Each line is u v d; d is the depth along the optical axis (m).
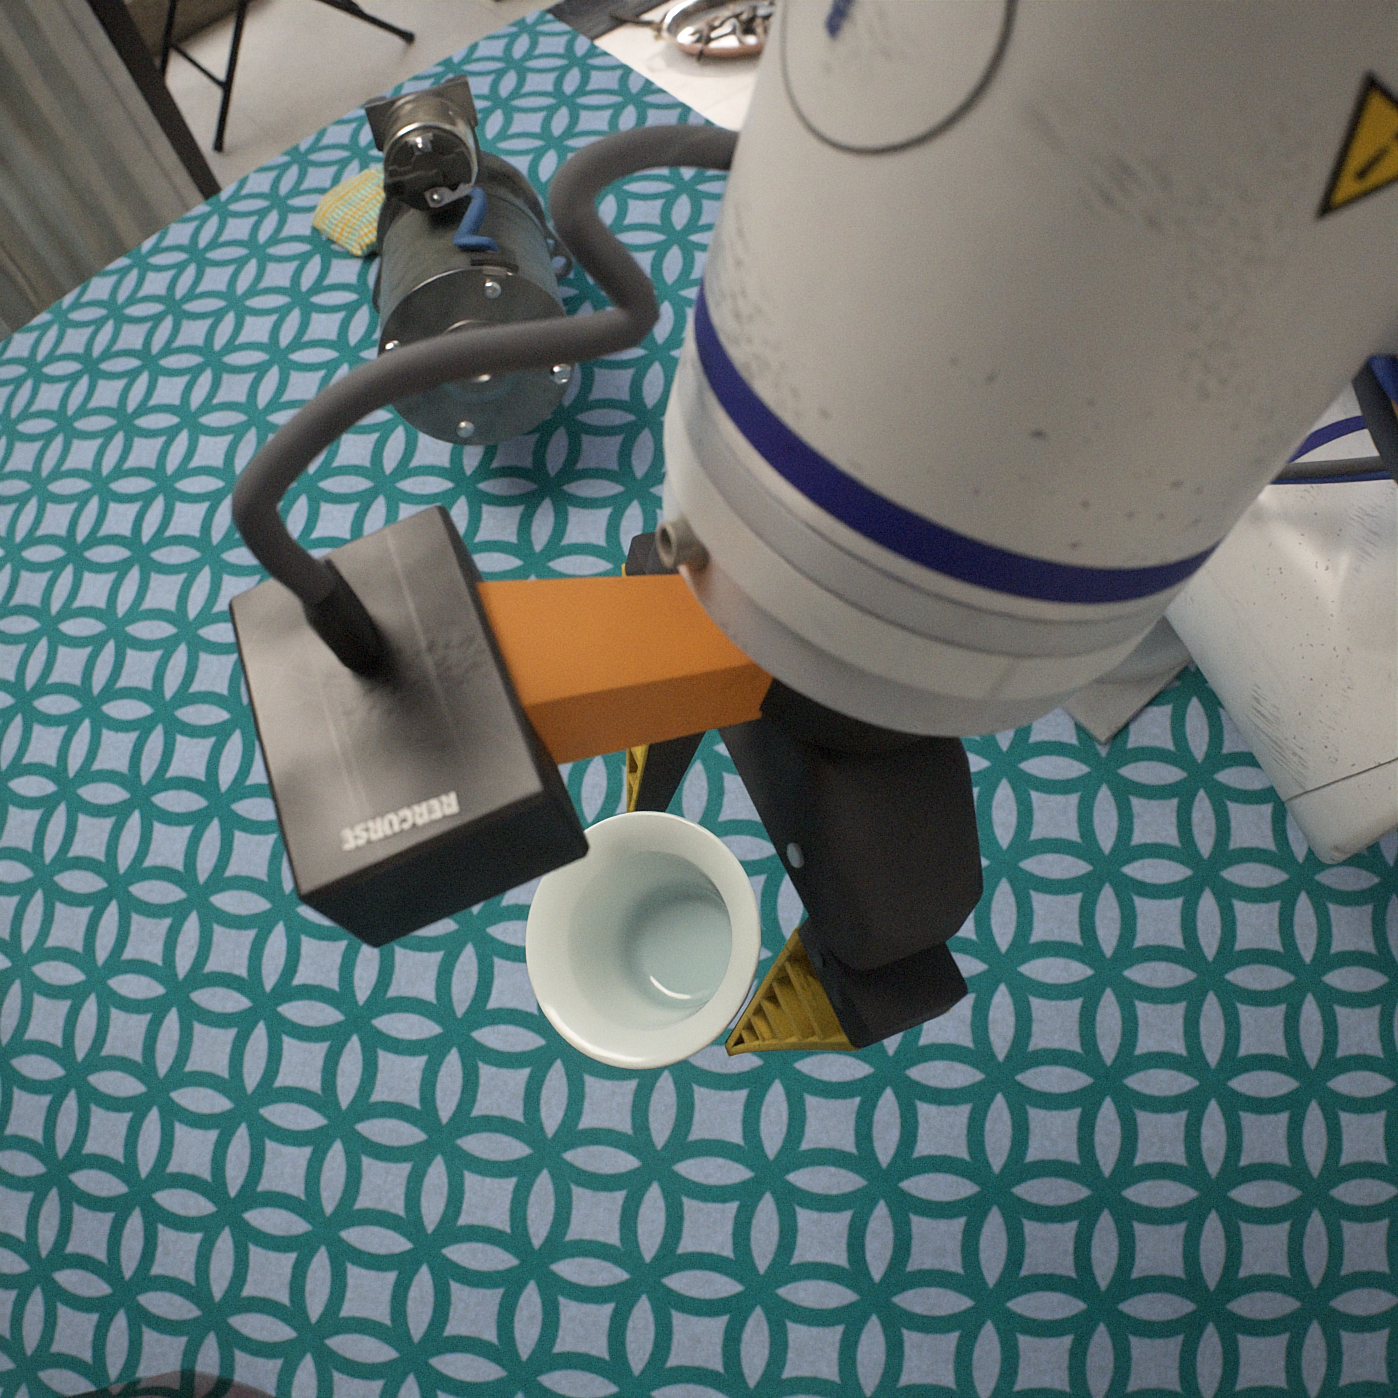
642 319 0.161
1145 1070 0.653
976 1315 0.604
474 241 0.677
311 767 0.183
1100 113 0.102
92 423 0.916
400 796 0.179
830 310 0.138
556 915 0.384
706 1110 0.663
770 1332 0.608
